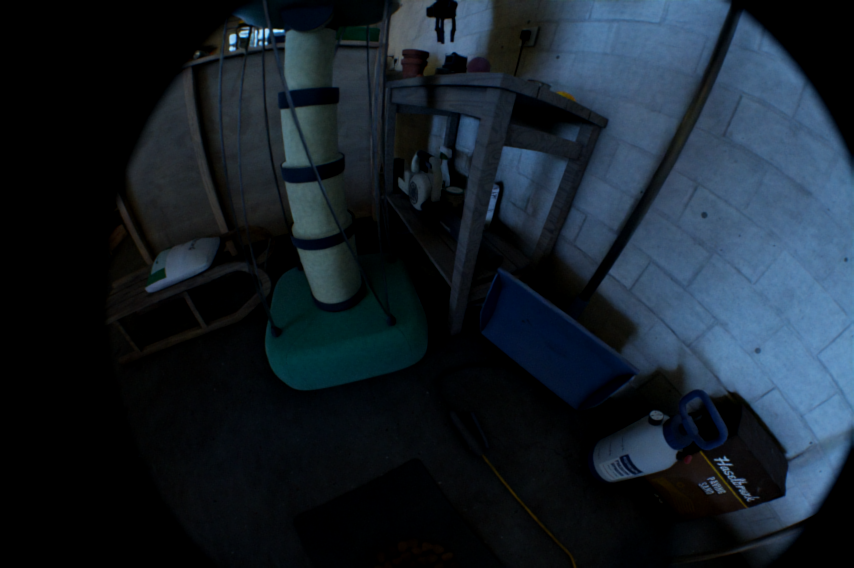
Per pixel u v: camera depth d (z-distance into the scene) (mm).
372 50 676
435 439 604
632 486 572
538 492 543
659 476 506
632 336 689
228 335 604
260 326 680
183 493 213
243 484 335
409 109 897
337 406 592
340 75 690
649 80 387
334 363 565
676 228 494
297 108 270
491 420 681
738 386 422
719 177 364
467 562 377
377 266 791
